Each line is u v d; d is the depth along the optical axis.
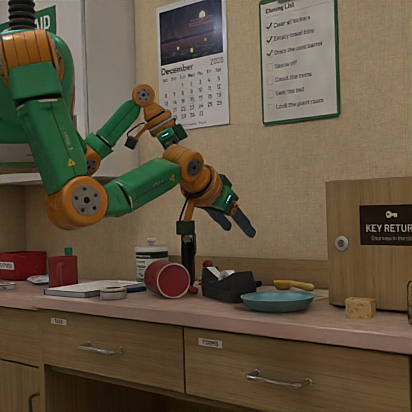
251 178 1.763
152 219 2.006
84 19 1.887
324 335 1.133
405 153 1.487
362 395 1.105
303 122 1.655
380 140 1.525
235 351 1.274
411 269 1.221
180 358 1.367
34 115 0.937
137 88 1.510
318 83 1.619
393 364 1.068
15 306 1.808
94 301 1.529
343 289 1.312
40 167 0.968
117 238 2.109
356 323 1.154
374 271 1.269
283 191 1.699
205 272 1.551
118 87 1.974
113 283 1.755
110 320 1.503
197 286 1.748
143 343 1.436
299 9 1.647
